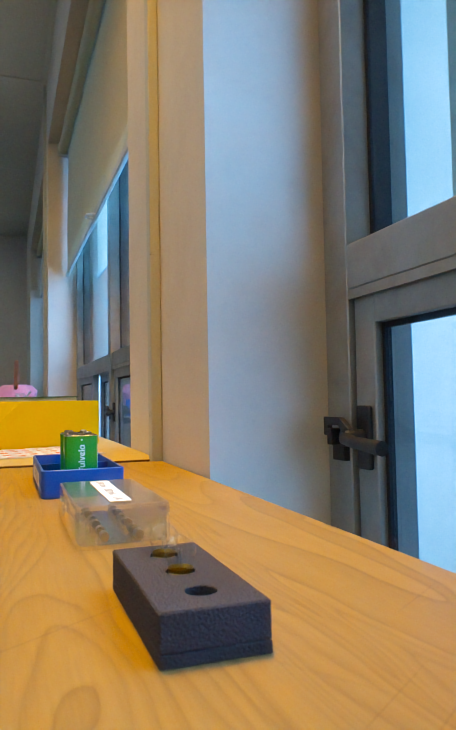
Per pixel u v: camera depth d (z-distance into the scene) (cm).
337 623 20.8
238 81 63.2
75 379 292.2
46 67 288.6
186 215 67.9
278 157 64.2
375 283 56.1
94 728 14.4
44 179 301.7
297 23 65.8
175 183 72.3
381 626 20.5
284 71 65.0
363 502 58.9
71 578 26.6
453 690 16.0
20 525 38.0
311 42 66.2
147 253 80.1
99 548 31.8
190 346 66.4
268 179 63.7
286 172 64.4
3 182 440.6
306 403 63.6
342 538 33.2
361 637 19.6
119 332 196.9
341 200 61.7
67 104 256.2
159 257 79.3
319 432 63.9
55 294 291.4
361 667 17.4
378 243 55.6
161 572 21.6
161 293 78.7
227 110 62.6
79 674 17.3
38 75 296.7
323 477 63.8
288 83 65.0
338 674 17.0
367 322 58.3
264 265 63.0
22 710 15.3
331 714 14.9
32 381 497.5
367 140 62.4
